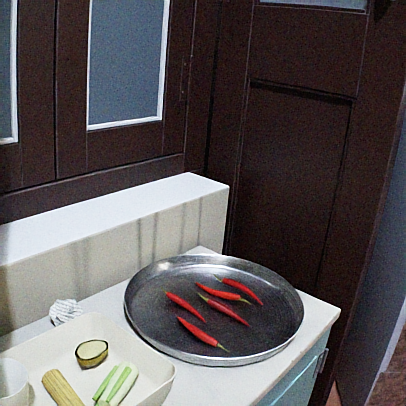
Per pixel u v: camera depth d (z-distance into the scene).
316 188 0.789
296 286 0.867
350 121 0.706
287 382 0.557
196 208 0.791
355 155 0.710
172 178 0.869
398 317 0.869
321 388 0.858
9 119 0.587
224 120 0.892
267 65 0.792
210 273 0.708
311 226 0.814
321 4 0.703
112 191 0.762
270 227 0.882
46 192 0.653
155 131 0.808
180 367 0.500
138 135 0.777
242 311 0.615
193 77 0.837
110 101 0.721
